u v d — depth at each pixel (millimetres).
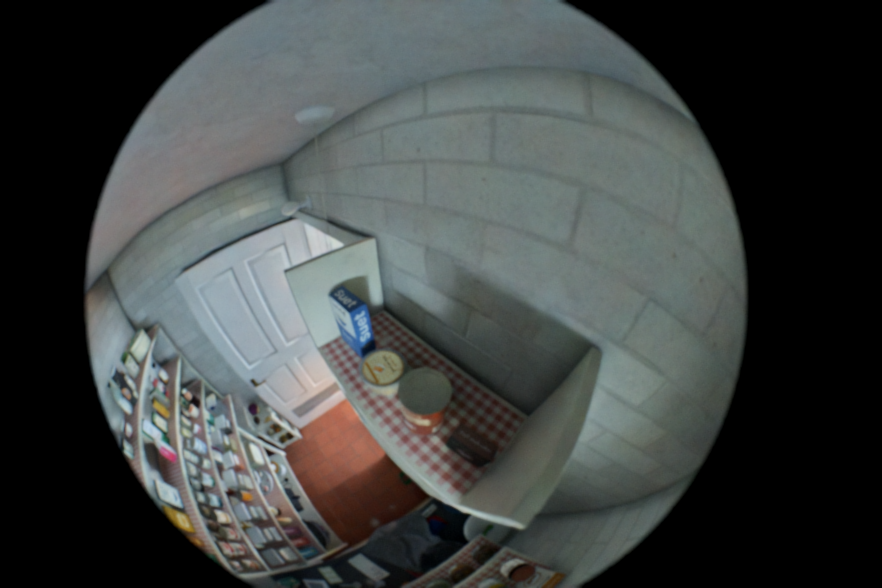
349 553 413
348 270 449
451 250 317
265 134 288
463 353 408
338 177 482
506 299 277
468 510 160
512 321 284
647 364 128
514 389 334
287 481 1163
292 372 1472
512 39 53
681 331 82
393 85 197
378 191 385
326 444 1673
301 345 1452
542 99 112
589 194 137
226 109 97
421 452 286
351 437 1775
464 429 256
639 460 118
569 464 270
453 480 241
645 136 51
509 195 207
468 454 245
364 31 57
